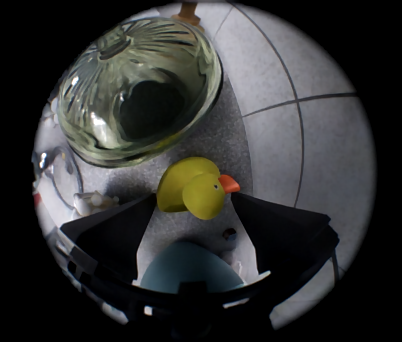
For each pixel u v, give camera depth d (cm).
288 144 9.2
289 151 9.4
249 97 11.4
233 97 12.5
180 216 15.0
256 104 11.0
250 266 37.3
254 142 15.1
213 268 9.0
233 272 9.4
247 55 6.5
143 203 6.6
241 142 14.9
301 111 5.8
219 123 13.1
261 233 5.0
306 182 8.0
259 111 11.4
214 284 6.4
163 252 12.3
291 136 8.3
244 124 15.5
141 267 15.9
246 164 16.3
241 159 15.7
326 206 5.3
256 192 19.4
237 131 14.2
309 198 7.7
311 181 7.2
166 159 12.2
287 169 10.5
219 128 13.3
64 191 6.1
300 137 7.2
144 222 6.5
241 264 32.2
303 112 5.6
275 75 5.8
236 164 15.6
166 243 15.8
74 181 7.3
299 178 9.0
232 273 9.0
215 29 5.2
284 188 11.8
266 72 6.5
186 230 16.2
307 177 7.7
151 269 8.2
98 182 9.4
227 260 17.9
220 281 6.9
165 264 9.0
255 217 5.7
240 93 12.5
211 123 12.7
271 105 8.9
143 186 12.1
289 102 6.6
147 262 15.9
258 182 17.8
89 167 8.4
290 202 11.1
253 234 5.8
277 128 9.8
